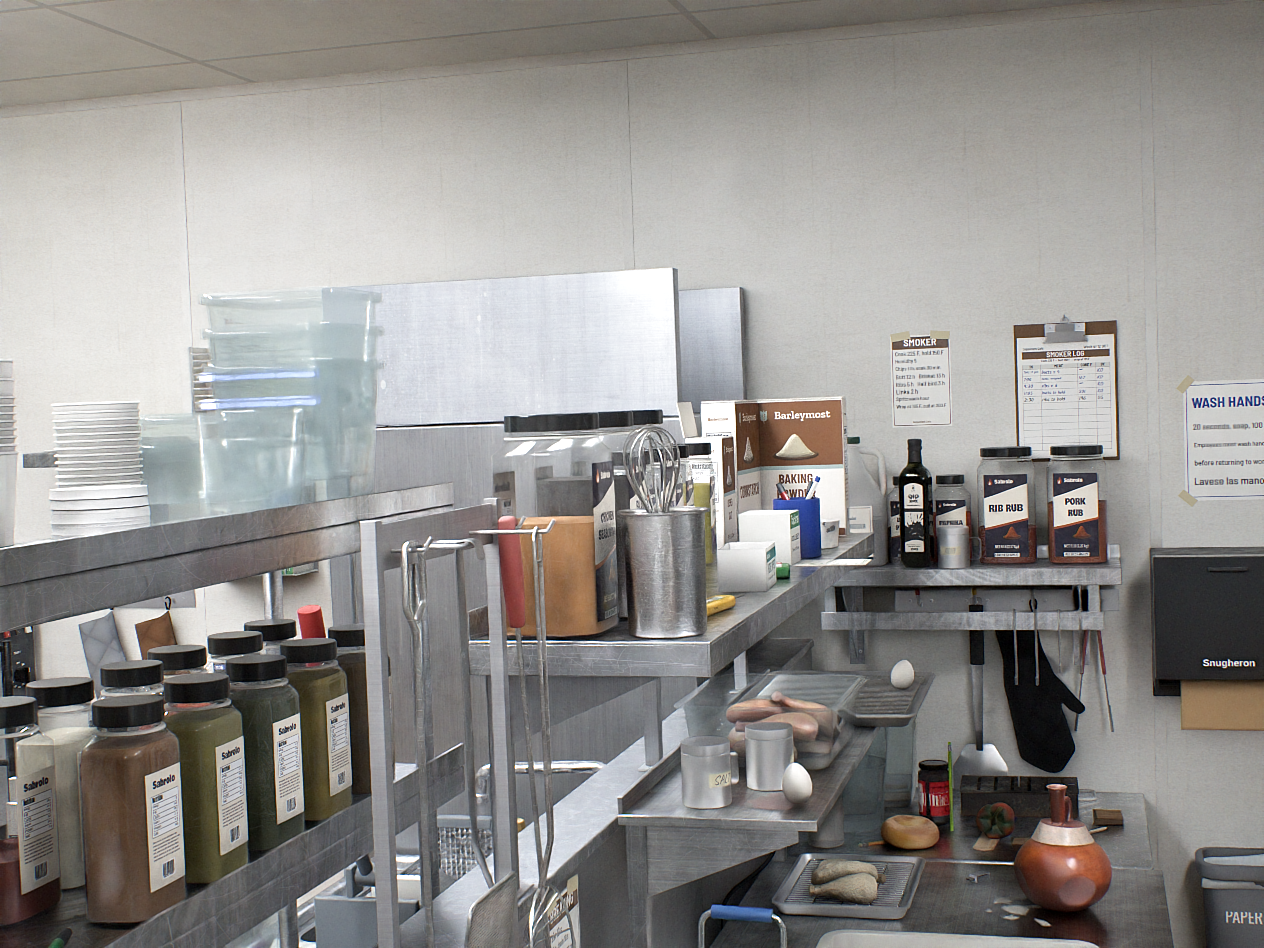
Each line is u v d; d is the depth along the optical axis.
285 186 4.340
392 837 1.573
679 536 1.909
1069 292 3.837
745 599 2.267
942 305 3.914
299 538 1.738
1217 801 3.810
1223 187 3.737
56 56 3.952
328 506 1.806
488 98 4.181
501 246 4.193
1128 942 2.801
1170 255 3.774
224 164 4.383
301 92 4.314
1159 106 3.764
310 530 1.766
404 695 3.545
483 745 3.504
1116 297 3.810
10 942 1.494
